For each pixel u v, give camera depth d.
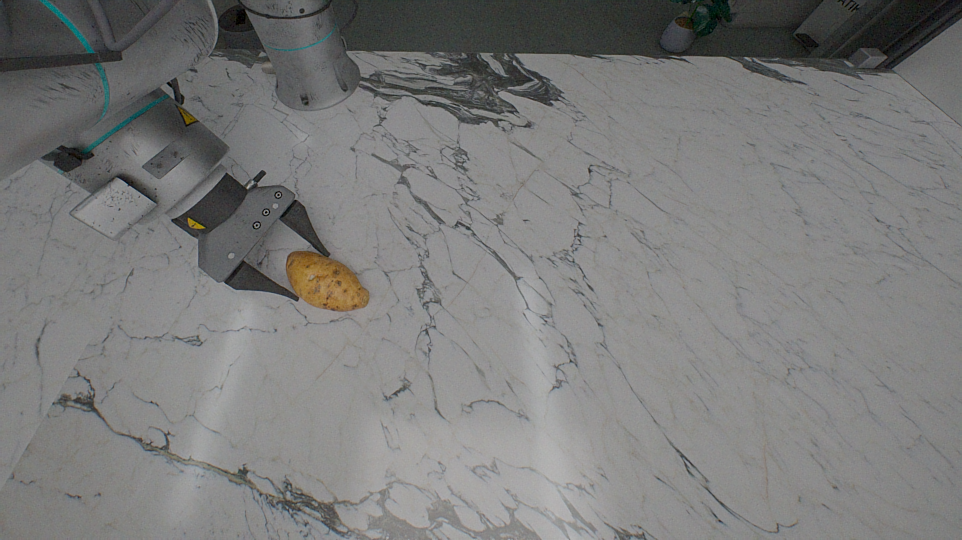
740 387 0.337
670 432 0.318
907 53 0.590
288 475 0.307
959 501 0.286
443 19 2.128
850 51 1.698
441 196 0.481
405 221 0.459
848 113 0.556
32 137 0.157
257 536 0.285
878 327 0.366
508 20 2.100
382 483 0.302
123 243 0.451
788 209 0.454
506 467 0.306
